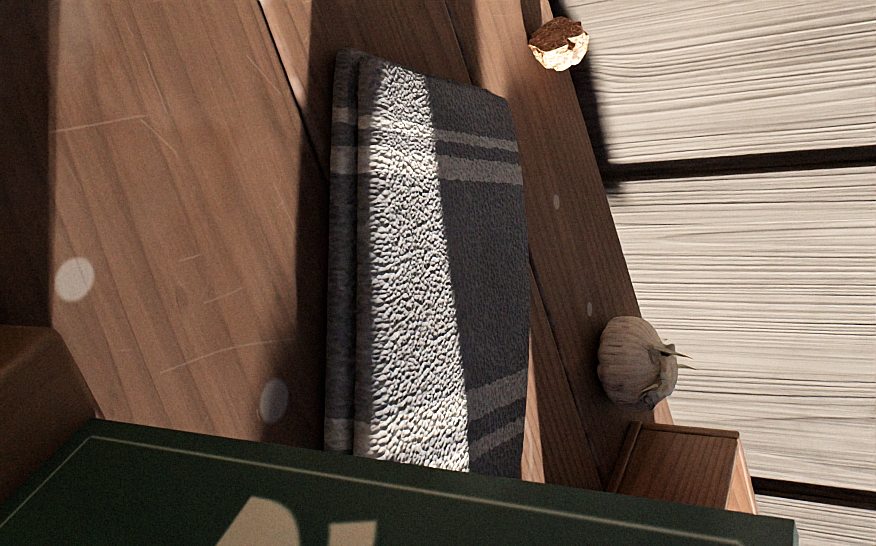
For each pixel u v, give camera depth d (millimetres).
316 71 323
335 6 341
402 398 289
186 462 151
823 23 518
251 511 134
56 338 173
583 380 491
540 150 497
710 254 608
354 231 306
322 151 318
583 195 544
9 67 213
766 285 595
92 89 234
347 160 311
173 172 253
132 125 243
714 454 495
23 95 215
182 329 246
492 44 465
